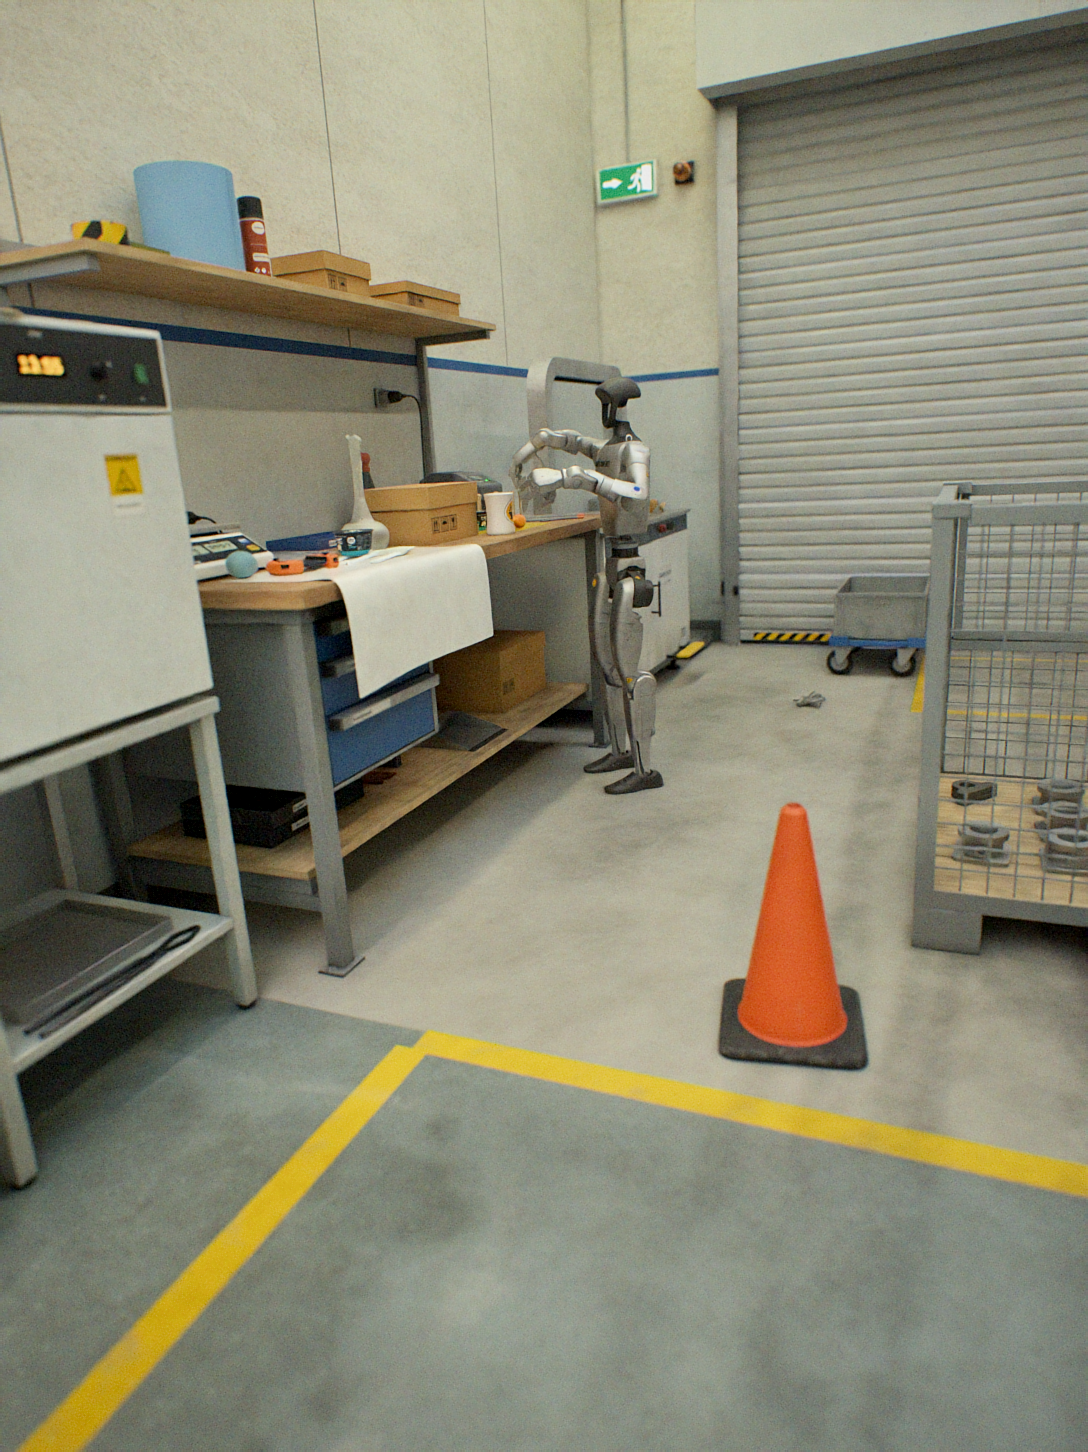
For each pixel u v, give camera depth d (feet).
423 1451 3.693
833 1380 3.871
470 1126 5.471
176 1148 5.439
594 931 7.599
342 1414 3.856
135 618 5.614
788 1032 5.918
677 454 17.718
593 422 17.635
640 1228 4.684
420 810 10.450
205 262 7.565
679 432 17.596
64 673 5.189
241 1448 3.746
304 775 6.852
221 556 7.213
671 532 14.981
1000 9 13.077
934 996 6.449
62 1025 5.367
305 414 10.041
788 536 17.068
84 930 6.499
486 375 13.693
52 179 7.176
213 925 6.478
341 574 6.804
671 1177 4.998
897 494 16.221
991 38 13.547
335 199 10.302
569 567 12.485
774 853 5.886
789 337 16.295
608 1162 5.130
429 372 12.265
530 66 14.443
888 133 15.035
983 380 15.328
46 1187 5.199
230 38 8.762
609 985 6.823
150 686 5.747
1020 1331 4.030
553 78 15.218
